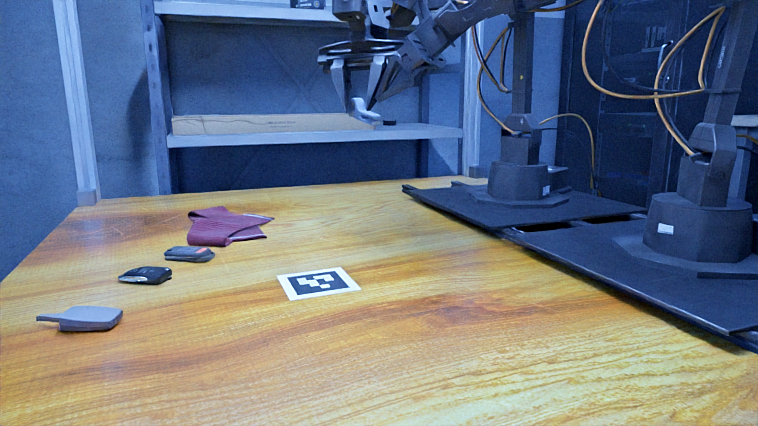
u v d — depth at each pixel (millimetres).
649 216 750
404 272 751
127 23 1685
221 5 1398
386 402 435
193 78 1785
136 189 1797
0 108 1618
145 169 1794
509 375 476
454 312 613
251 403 434
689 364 494
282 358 508
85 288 693
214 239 875
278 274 745
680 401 435
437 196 1174
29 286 701
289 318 598
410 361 501
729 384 460
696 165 703
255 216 1065
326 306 632
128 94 1728
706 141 689
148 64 1367
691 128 1776
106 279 727
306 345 534
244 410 424
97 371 485
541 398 440
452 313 610
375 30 869
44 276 740
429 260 805
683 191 745
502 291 678
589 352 517
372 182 1517
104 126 1724
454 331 564
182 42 1750
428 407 428
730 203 706
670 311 602
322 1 1544
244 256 828
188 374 479
